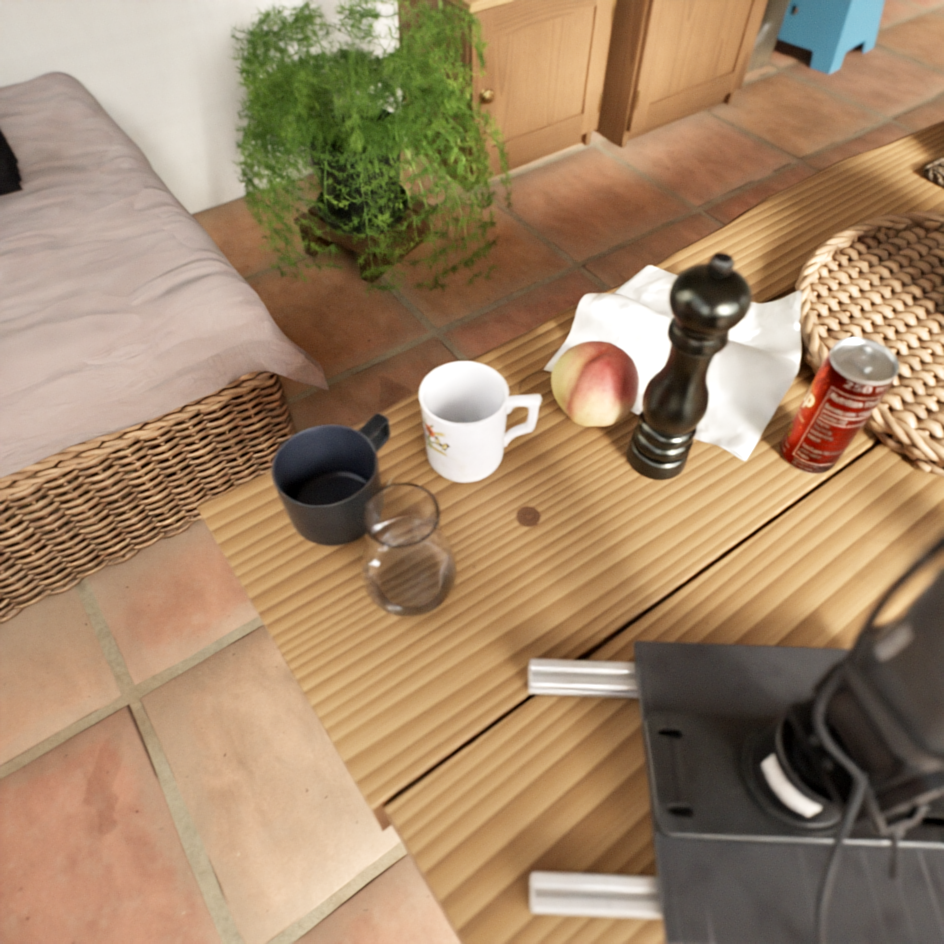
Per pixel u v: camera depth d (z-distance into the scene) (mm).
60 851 936
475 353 1518
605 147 2042
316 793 980
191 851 938
